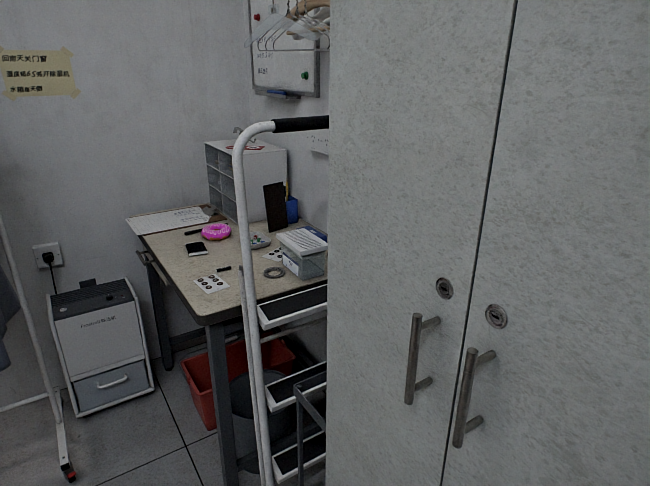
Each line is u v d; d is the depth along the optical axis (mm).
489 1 408
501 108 420
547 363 436
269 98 1785
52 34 1502
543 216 407
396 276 609
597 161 357
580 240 383
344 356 781
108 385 1706
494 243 459
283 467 1281
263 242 1470
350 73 602
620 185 347
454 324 534
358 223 660
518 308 451
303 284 1245
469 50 437
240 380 1604
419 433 640
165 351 1996
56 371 1889
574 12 349
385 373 682
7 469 1552
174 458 1600
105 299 1669
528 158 408
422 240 550
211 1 1741
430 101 492
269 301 1157
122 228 1842
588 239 377
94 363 1680
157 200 1883
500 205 444
